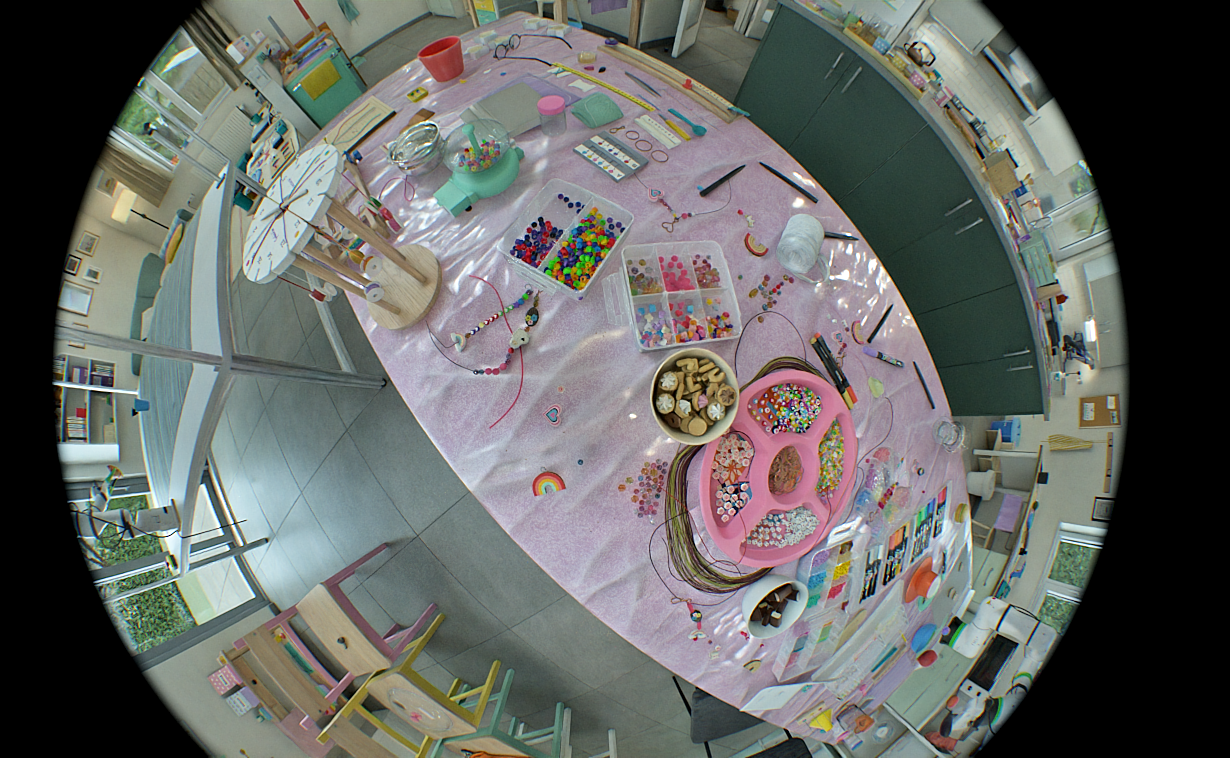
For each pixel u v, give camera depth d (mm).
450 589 1056
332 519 1075
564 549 368
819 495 366
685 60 1353
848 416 354
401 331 395
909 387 388
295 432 1113
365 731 648
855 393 387
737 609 356
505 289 400
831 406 359
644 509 373
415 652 739
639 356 392
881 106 497
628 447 381
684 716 963
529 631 1039
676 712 970
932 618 318
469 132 308
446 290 400
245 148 1157
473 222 410
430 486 1101
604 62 454
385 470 1105
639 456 380
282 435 1110
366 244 410
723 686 336
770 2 952
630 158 413
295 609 590
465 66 459
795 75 705
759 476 354
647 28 1168
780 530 360
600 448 381
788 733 436
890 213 830
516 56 460
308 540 1056
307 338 1162
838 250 411
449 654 1013
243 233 1246
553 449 381
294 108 686
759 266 405
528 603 1055
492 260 404
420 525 1084
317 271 215
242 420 1113
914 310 1000
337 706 721
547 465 379
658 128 421
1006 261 338
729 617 354
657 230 409
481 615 1044
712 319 375
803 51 567
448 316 396
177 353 212
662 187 416
